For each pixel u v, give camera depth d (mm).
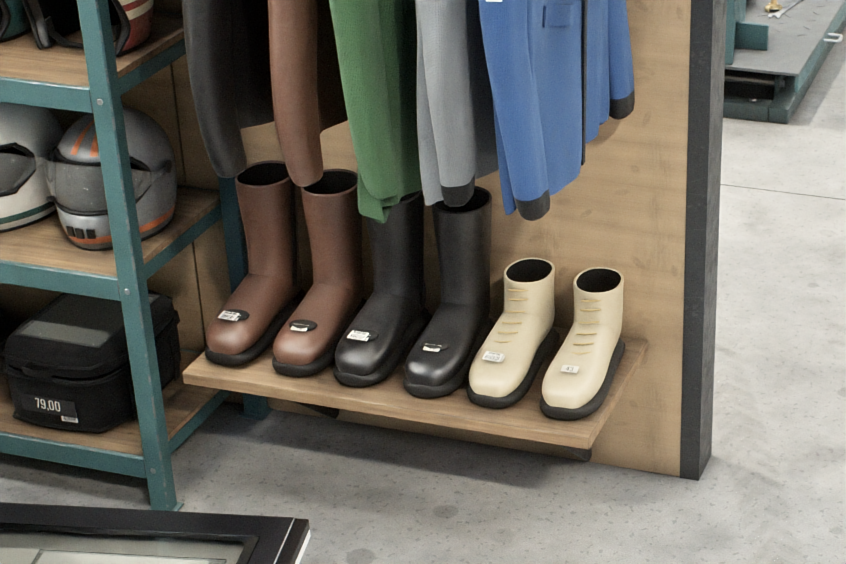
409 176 2892
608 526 3387
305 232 3531
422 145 2734
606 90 3048
